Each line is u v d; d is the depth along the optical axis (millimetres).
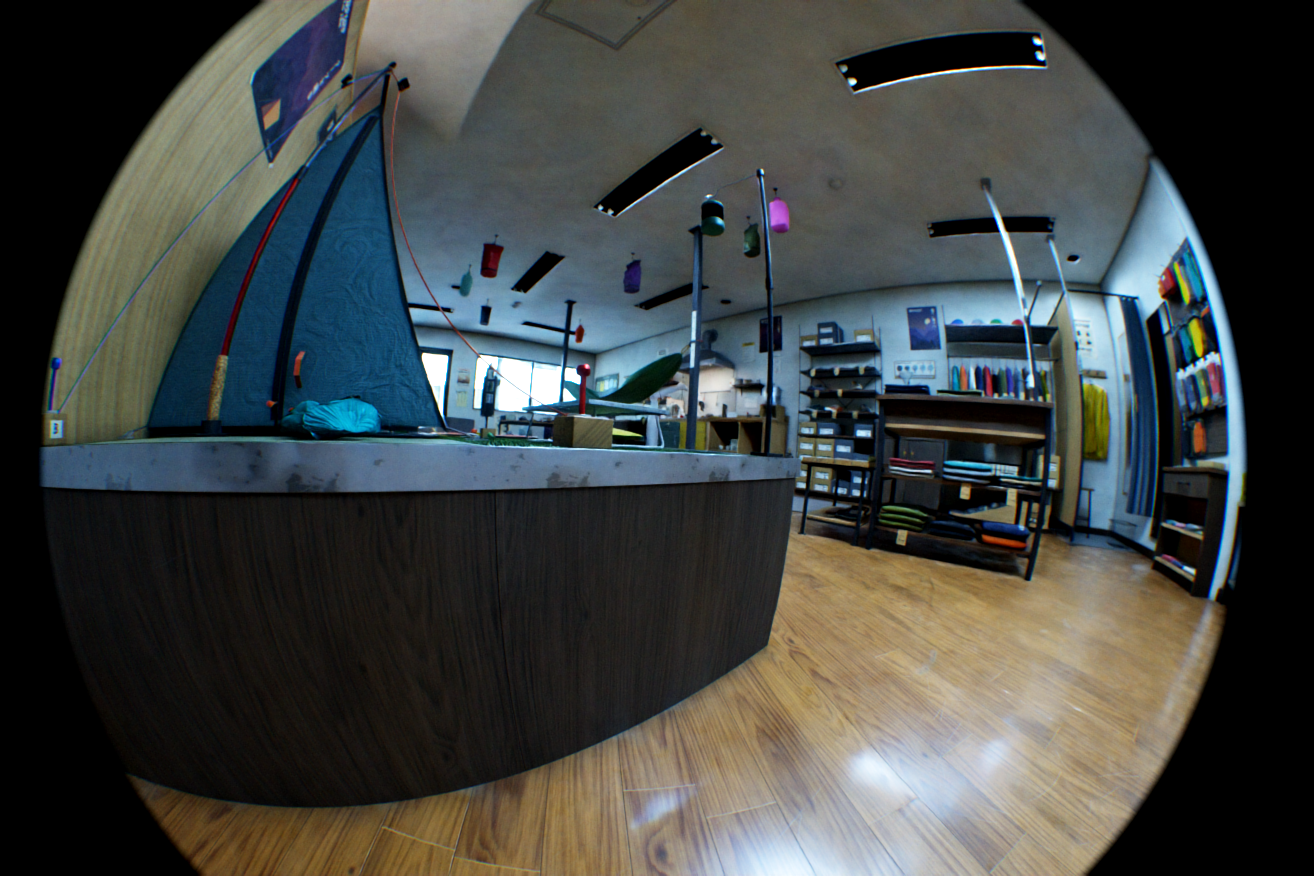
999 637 523
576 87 1072
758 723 455
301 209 324
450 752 268
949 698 392
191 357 226
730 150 1565
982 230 1388
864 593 969
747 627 632
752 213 2257
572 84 1046
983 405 1021
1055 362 1454
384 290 505
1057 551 1036
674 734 439
